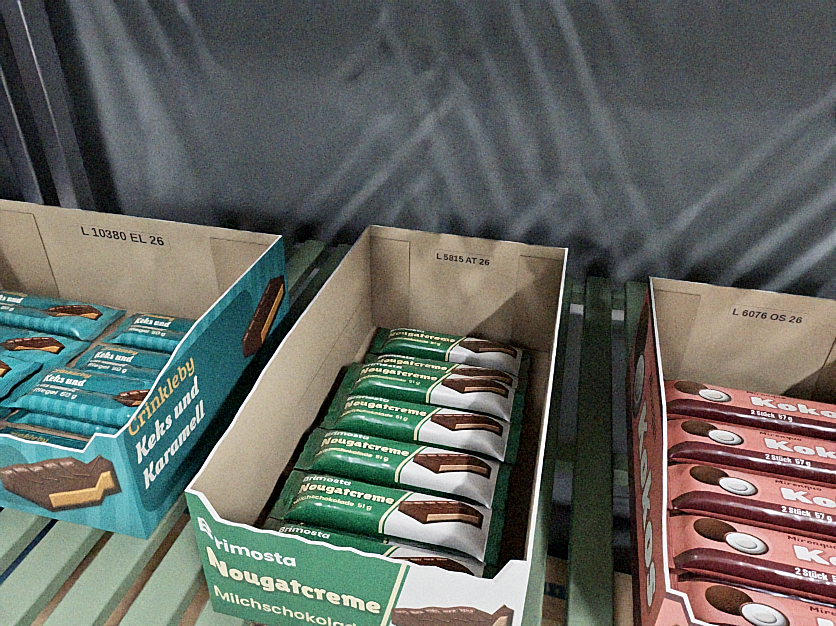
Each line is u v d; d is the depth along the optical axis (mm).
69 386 433
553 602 647
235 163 699
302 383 405
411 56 597
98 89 693
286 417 387
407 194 669
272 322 493
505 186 639
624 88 568
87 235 531
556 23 554
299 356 393
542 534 375
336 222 706
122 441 333
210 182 719
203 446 416
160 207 752
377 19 587
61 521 378
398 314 533
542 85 583
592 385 490
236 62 640
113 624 622
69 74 692
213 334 408
